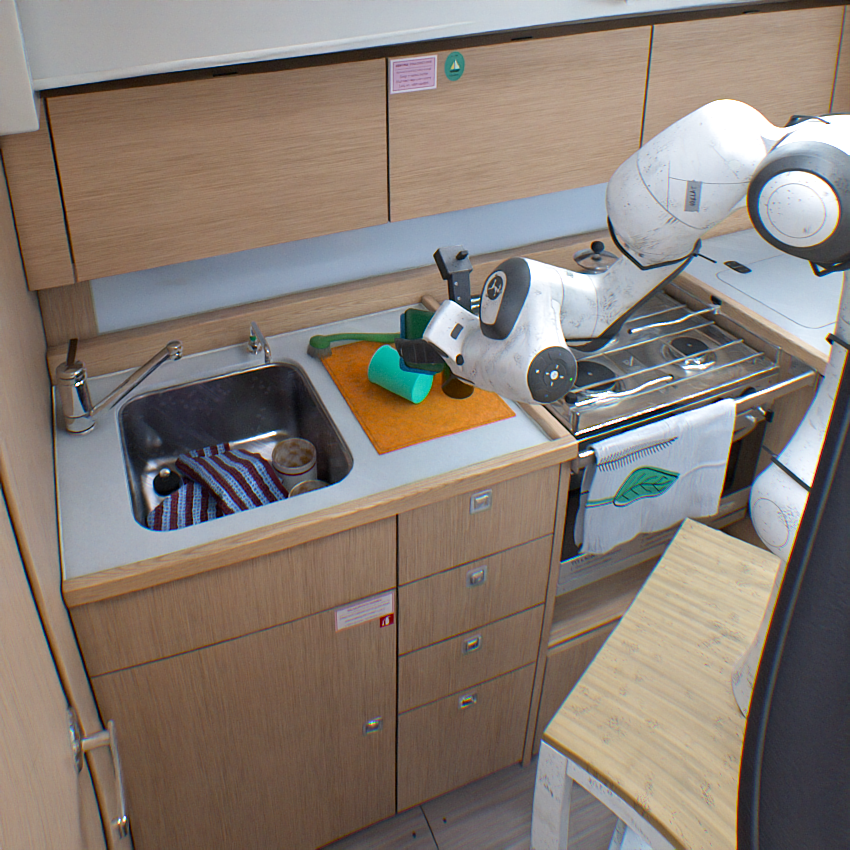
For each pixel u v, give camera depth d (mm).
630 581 1607
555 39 1535
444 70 1474
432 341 1031
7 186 1285
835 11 1773
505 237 1876
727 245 1921
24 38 954
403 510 1167
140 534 1133
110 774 1097
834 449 276
